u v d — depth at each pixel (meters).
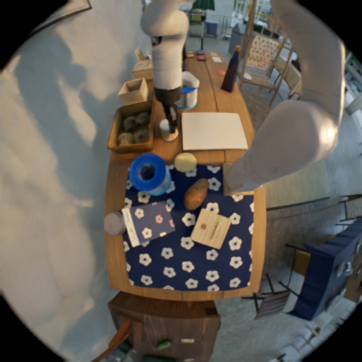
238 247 0.356
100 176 0.559
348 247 0.276
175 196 0.404
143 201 0.406
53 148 0.269
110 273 0.353
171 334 0.233
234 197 0.392
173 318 0.257
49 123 0.224
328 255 0.352
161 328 0.243
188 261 0.357
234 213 0.382
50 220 0.257
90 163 0.477
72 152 0.361
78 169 0.407
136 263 0.361
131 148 0.400
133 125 0.444
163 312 0.290
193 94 0.407
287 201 1.060
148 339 0.223
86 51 0.236
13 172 0.114
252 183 0.262
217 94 0.492
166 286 0.338
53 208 0.267
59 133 0.279
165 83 0.235
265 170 0.185
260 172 0.204
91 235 0.452
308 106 0.074
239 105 0.473
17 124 0.105
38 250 0.172
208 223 0.365
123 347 0.128
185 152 0.434
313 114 0.070
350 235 0.345
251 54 0.761
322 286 0.284
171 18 0.089
